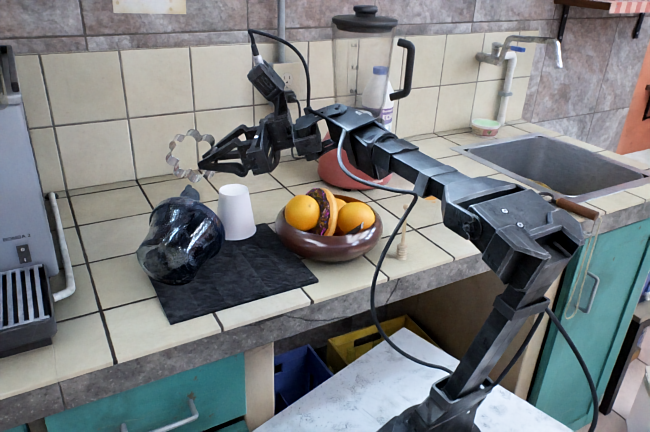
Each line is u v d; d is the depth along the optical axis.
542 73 1.812
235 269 0.909
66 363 0.699
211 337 0.773
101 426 0.757
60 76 1.073
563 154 1.599
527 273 0.488
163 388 0.784
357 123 0.691
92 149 1.163
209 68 1.217
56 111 1.096
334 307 0.876
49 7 1.030
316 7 1.304
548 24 1.729
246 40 1.251
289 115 0.746
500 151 1.600
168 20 1.147
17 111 0.720
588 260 1.181
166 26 1.150
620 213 1.222
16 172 0.750
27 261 0.800
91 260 0.924
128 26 1.113
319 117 0.725
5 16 1.001
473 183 0.558
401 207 1.164
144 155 1.226
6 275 0.781
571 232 0.495
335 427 0.815
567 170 1.595
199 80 1.217
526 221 0.501
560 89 1.894
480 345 0.569
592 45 1.881
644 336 2.200
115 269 0.902
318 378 1.582
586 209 1.146
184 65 1.187
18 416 0.671
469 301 1.501
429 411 0.637
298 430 0.807
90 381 0.702
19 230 0.785
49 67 1.057
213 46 1.201
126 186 1.206
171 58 1.166
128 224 1.046
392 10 1.415
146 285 0.863
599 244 1.245
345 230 0.949
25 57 1.030
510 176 1.347
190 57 1.186
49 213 1.074
